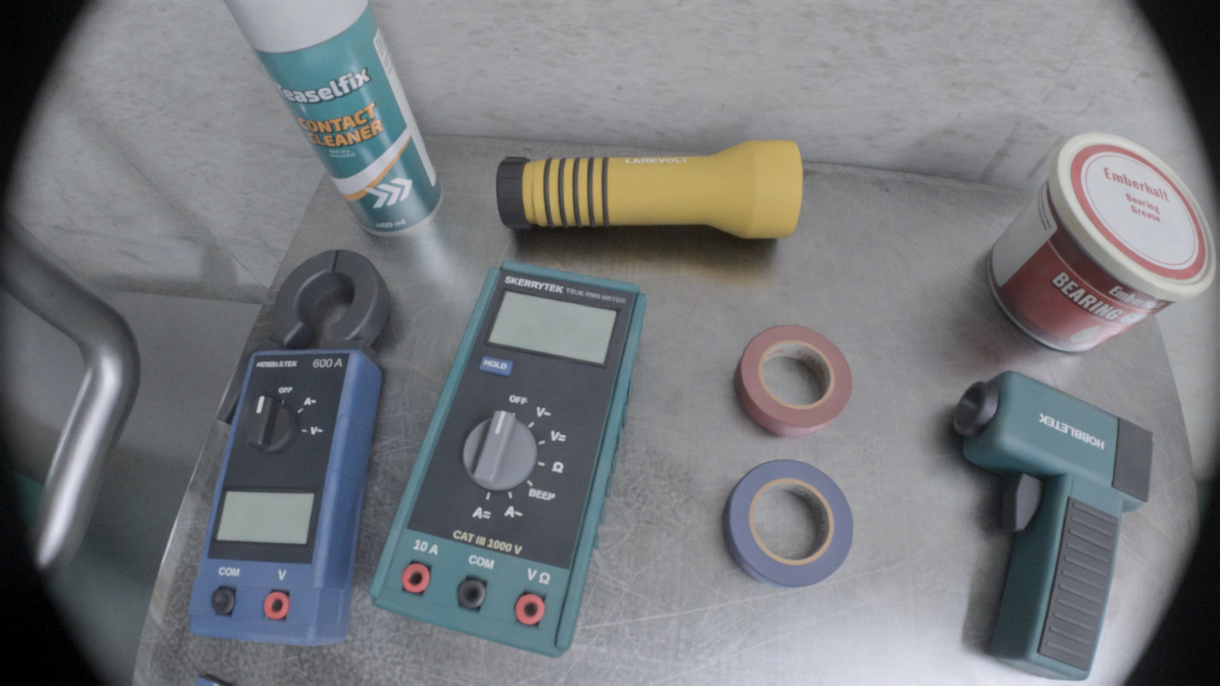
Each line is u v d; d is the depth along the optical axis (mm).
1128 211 259
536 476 248
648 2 311
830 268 350
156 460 543
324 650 249
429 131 424
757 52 332
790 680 242
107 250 656
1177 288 234
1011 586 249
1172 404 300
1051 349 320
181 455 547
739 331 329
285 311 307
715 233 364
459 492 245
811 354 307
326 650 249
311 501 248
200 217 566
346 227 371
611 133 407
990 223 367
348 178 316
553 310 288
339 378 278
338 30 240
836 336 327
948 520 274
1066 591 223
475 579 226
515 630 218
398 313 338
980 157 379
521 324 284
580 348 277
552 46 345
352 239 366
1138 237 250
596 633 254
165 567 265
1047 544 237
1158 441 289
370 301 309
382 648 250
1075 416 260
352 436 273
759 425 301
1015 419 260
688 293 342
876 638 249
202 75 385
